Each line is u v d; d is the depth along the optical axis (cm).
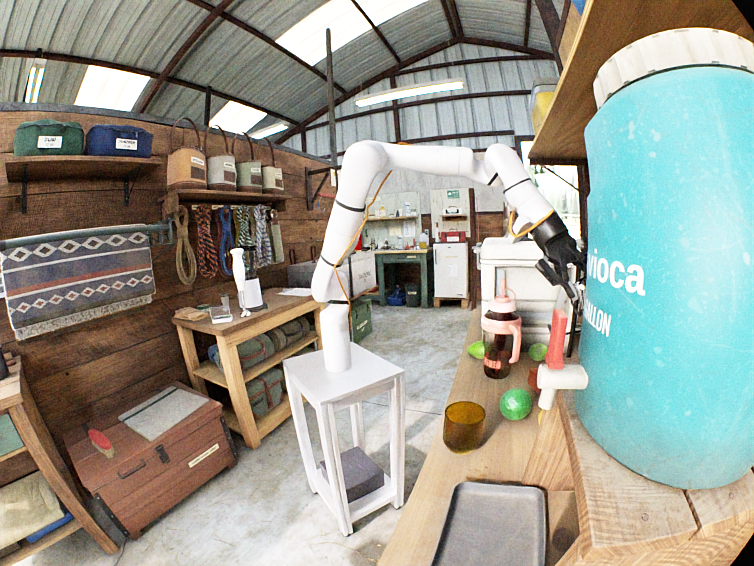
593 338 17.5
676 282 9.6
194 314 144.5
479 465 41.7
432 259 459.6
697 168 7.3
